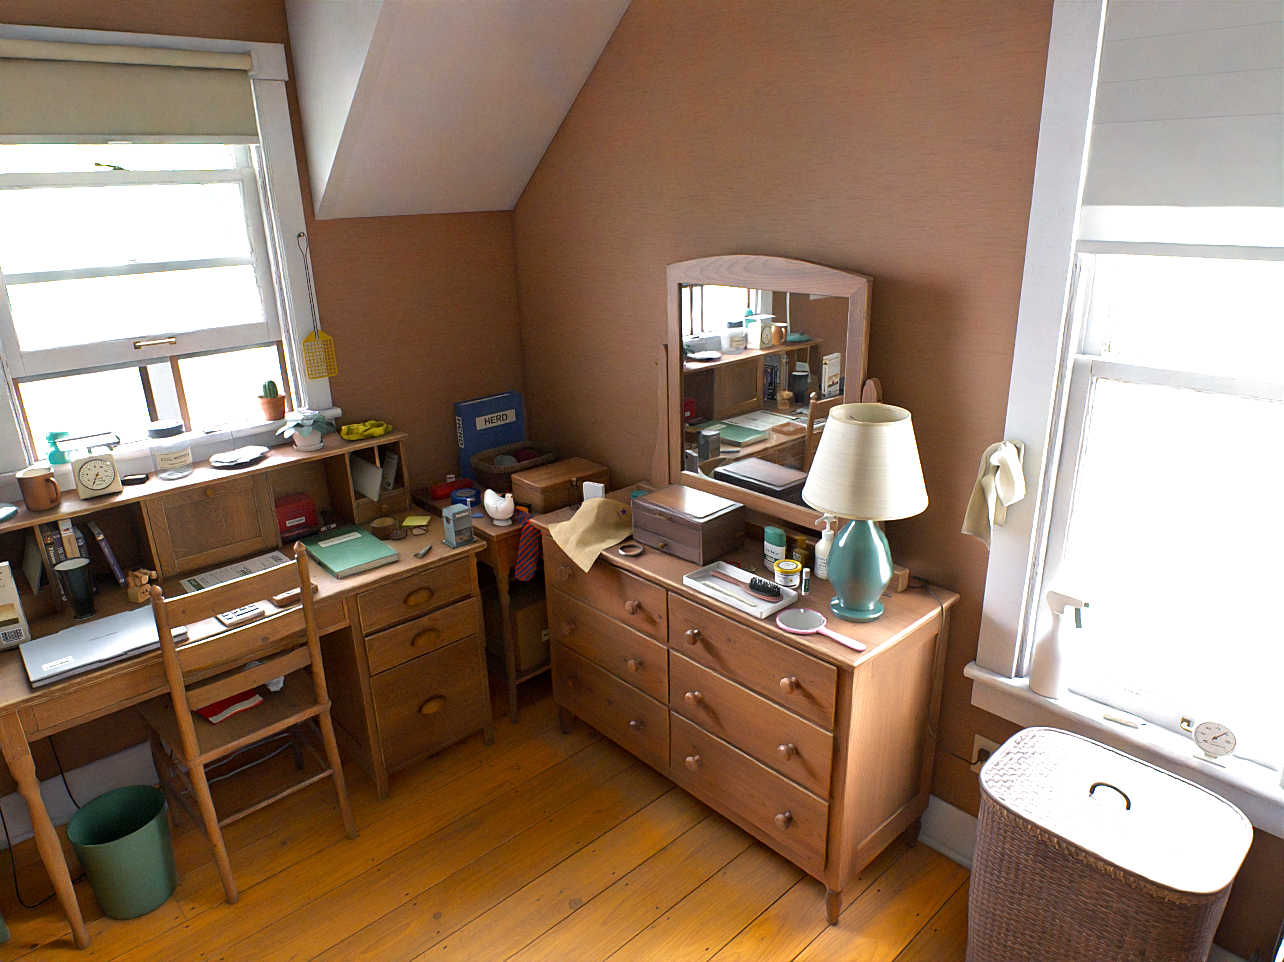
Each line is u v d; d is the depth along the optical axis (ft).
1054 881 5.313
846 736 6.205
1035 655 6.449
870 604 6.396
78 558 7.146
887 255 6.657
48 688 6.091
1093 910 5.160
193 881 7.499
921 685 6.912
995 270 6.049
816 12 6.582
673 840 7.872
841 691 6.133
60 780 8.161
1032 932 5.550
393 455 9.199
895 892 7.208
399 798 8.501
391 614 8.019
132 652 6.473
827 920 6.917
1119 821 5.283
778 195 7.284
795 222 7.224
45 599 7.128
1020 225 5.840
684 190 8.072
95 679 6.284
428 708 8.491
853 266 6.910
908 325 6.673
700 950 6.712
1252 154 4.670
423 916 7.095
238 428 8.486
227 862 7.175
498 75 8.036
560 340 10.133
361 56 7.138
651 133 8.205
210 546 7.991
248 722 7.304
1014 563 6.437
